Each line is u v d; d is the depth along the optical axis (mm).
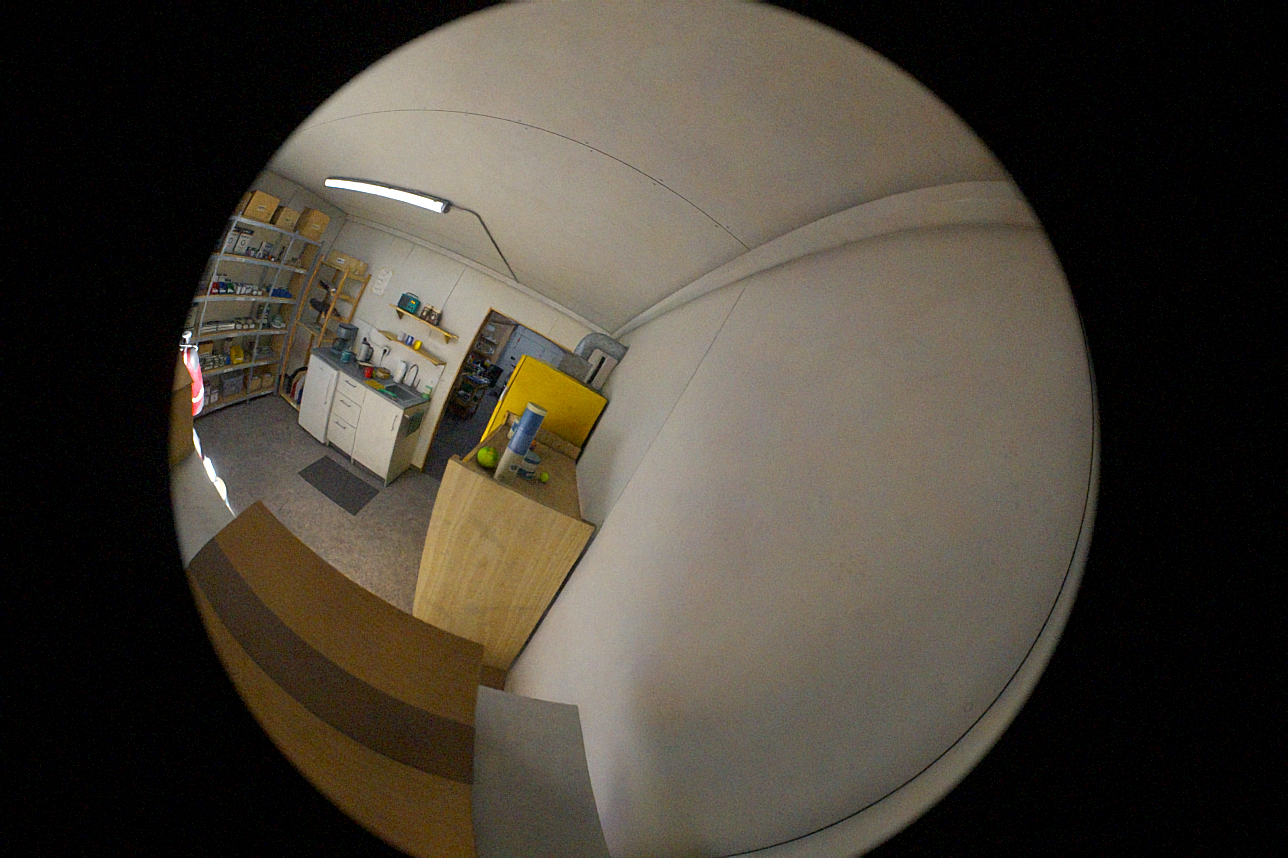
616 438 936
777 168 283
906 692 76
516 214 920
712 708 201
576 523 654
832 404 265
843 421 244
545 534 645
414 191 792
